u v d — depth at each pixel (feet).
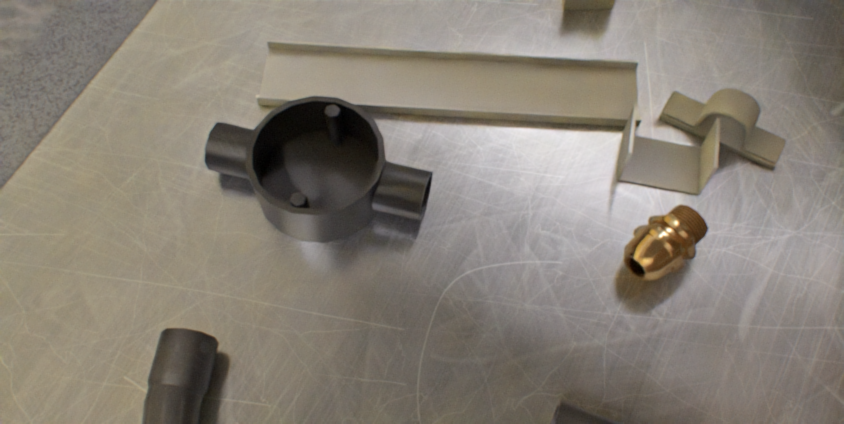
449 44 1.483
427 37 1.490
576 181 1.352
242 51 1.475
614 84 1.435
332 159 1.360
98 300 1.256
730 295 1.260
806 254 1.291
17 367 1.208
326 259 1.287
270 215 1.280
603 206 1.330
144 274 1.276
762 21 1.505
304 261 1.285
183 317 1.243
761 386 1.195
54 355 1.217
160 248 1.296
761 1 1.527
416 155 1.375
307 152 1.366
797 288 1.265
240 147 1.287
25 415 1.176
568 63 1.451
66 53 2.290
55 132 1.395
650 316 1.244
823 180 1.352
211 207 1.330
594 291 1.262
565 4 1.505
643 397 1.187
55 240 1.303
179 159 1.371
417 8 1.521
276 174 1.347
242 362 1.211
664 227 1.235
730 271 1.278
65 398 1.187
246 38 1.488
